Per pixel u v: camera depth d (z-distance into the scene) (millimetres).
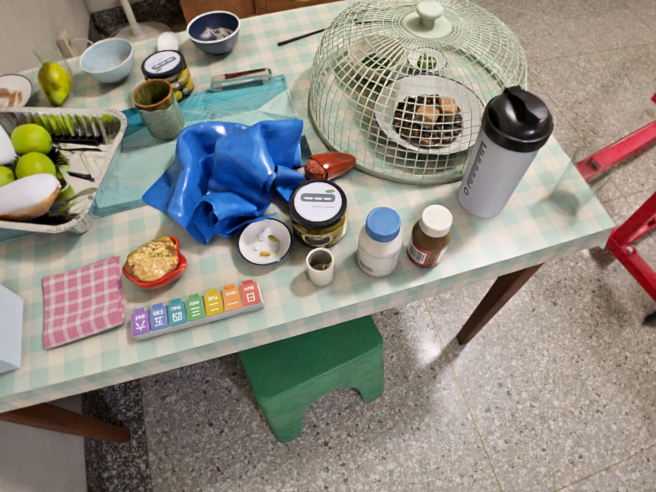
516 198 723
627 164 1720
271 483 1170
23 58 1314
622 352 1333
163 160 773
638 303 1415
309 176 714
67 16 1801
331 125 810
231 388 1303
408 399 1281
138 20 2261
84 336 603
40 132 742
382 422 1249
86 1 2090
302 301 637
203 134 734
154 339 610
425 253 619
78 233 689
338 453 1209
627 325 1378
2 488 769
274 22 977
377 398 1284
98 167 767
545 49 2094
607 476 1153
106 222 710
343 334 911
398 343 1367
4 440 821
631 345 1343
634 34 2180
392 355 1348
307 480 1174
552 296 1436
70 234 683
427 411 1262
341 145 753
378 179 746
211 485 1167
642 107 1892
